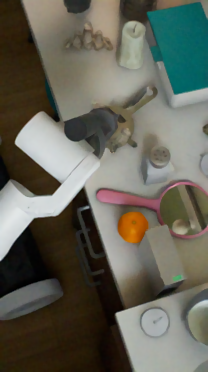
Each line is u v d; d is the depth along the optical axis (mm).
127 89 1312
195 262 1198
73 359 1876
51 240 1993
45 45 1336
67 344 1889
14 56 2204
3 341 1881
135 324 1074
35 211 915
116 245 1200
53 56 1328
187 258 1200
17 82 2171
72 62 1326
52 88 1304
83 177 908
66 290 1943
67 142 916
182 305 1090
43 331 1898
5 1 2277
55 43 1339
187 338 1071
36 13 1361
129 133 1249
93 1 1380
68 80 1311
